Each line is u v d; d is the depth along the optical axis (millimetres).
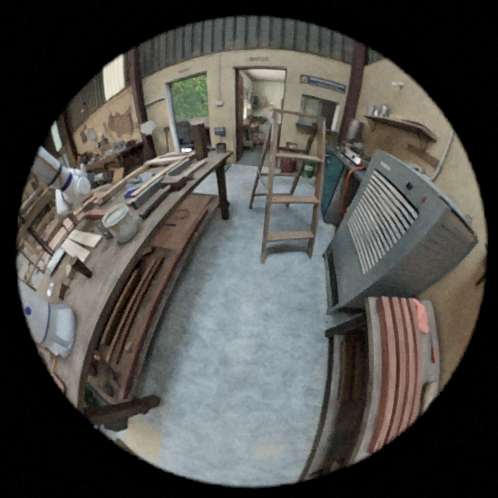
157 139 2497
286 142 2209
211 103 1871
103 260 397
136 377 491
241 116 2562
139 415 429
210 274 1228
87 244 426
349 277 815
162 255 1043
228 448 385
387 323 408
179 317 978
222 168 1185
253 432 484
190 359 794
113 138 2309
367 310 516
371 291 654
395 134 749
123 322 680
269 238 1187
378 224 643
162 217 550
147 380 636
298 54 906
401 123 524
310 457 289
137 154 2718
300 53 880
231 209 1807
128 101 1558
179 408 552
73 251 395
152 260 1009
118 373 470
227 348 866
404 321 404
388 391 232
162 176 717
